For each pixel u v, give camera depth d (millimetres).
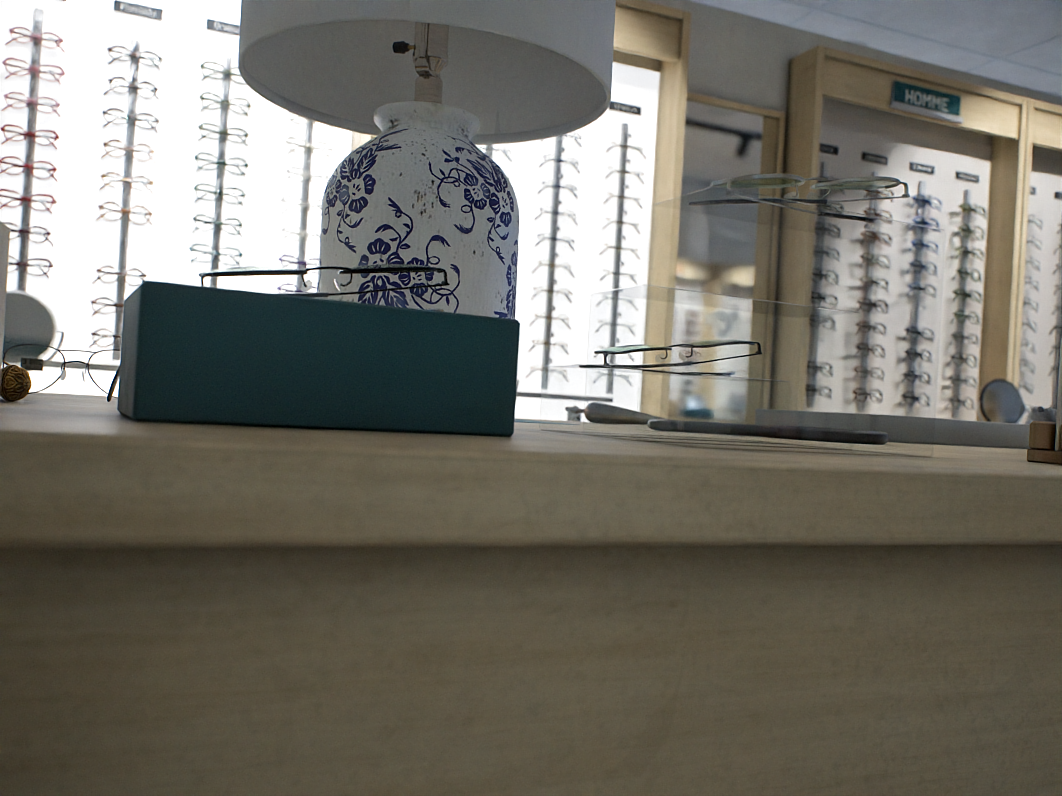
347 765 356
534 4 760
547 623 387
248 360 410
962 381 3545
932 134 3524
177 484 291
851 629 448
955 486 416
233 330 407
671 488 360
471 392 460
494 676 378
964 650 477
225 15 2544
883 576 455
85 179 2419
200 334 401
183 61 2505
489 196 840
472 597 374
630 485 353
